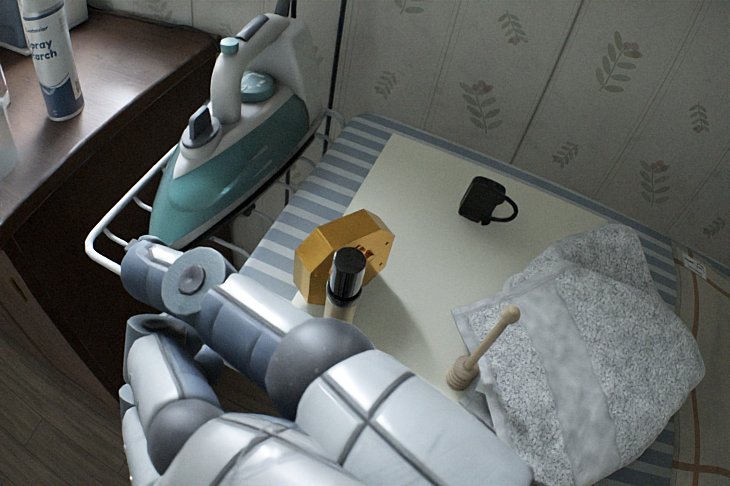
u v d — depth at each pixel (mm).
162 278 101
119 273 376
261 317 88
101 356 669
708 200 540
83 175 502
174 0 643
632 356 330
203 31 627
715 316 441
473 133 632
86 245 385
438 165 519
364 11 561
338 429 67
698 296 457
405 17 548
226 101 401
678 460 325
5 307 737
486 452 63
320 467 62
